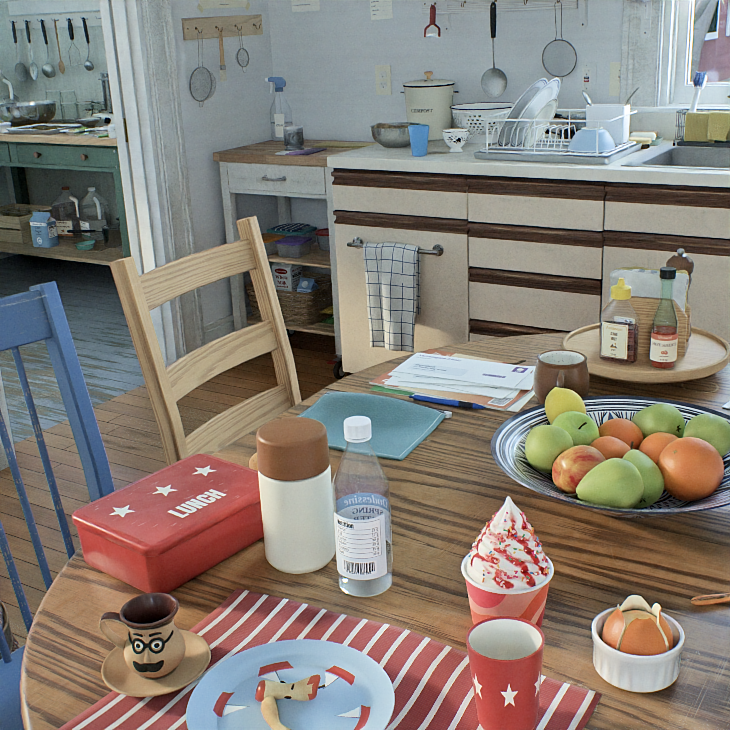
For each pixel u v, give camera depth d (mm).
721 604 1127
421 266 3445
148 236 3885
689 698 979
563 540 1275
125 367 4267
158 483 1316
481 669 909
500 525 1065
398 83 4003
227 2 3990
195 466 1361
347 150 3875
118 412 3783
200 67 3876
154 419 3702
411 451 1548
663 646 981
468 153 3408
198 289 4038
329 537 1230
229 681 1011
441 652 1060
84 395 1656
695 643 1061
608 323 1761
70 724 978
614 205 3023
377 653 1063
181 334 4007
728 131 3229
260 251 2067
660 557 1227
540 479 1352
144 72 3664
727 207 2850
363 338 3669
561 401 1461
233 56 4067
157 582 1180
